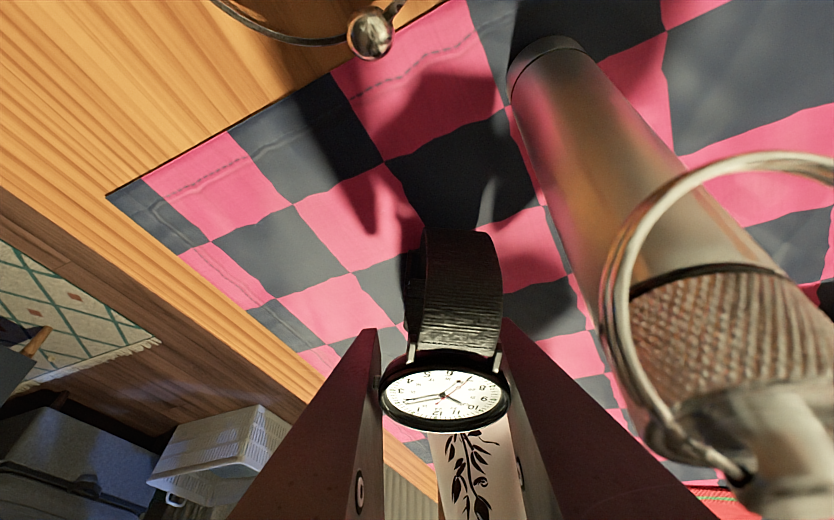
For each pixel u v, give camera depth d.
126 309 1.423
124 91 0.122
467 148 0.126
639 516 0.074
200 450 1.813
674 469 0.276
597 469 0.083
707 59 0.107
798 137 0.120
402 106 0.119
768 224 0.141
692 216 0.051
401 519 1.620
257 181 0.139
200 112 0.124
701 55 0.107
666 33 0.104
